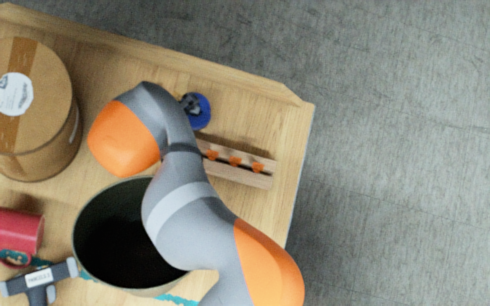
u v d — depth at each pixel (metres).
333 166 2.945
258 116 2.019
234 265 1.398
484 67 3.160
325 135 2.955
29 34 1.907
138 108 1.517
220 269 1.416
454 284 2.992
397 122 3.033
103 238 1.780
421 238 2.987
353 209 2.939
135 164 1.525
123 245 1.796
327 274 2.879
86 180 1.890
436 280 2.977
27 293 1.773
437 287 2.974
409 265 2.960
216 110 1.994
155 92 1.529
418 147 3.039
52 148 1.706
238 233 1.421
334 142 2.959
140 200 1.769
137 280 1.783
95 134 1.503
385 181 2.986
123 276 1.778
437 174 3.042
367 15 3.069
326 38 3.013
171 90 1.973
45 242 1.846
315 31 3.007
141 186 1.684
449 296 2.980
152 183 1.471
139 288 1.776
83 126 1.907
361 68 3.030
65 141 1.747
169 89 1.973
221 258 1.413
